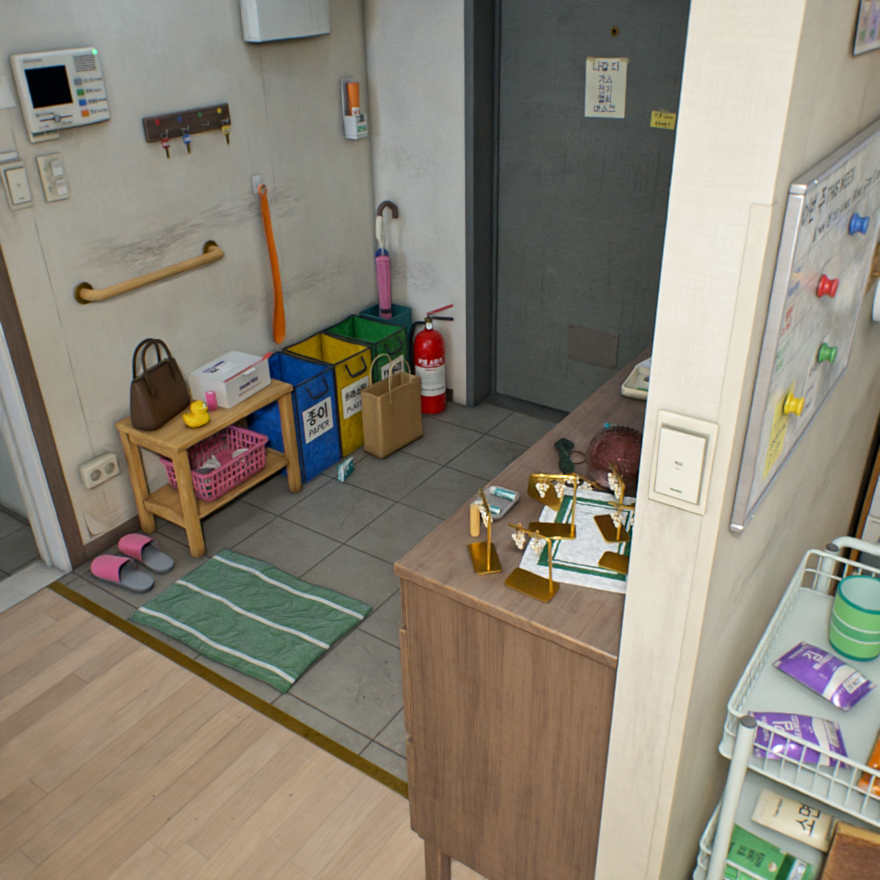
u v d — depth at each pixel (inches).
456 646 55.33
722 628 47.79
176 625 99.91
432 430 140.46
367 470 129.97
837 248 43.12
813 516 68.49
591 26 115.25
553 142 125.30
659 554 42.02
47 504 104.35
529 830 59.21
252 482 117.49
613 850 53.64
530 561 54.39
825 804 58.21
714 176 33.00
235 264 119.48
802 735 46.80
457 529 57.88
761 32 30.04
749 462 39.59
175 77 103.64
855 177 42.05
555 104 122.70
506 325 143.77
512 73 124.46
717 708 53.94
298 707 89.13
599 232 127.09
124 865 73.95
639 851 52.25
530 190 130.69
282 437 125.59
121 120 99.24
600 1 113.17
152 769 82.69
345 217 135.89
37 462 101.68
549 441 68.02
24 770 82.91
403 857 74.04
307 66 120.76
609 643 48.03
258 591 105.26
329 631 98.49
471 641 54.26
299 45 118.51
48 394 100.85
